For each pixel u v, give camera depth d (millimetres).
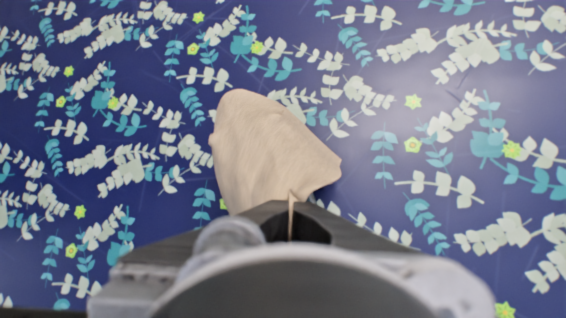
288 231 136
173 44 458
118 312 57
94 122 458
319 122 379
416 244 325
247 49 427
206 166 400
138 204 410
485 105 341
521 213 310
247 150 212
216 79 427
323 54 399
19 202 456
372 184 349
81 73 486
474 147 334
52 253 423
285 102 396
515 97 336
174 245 80
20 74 516
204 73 434
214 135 237
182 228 389
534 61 340
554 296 289
